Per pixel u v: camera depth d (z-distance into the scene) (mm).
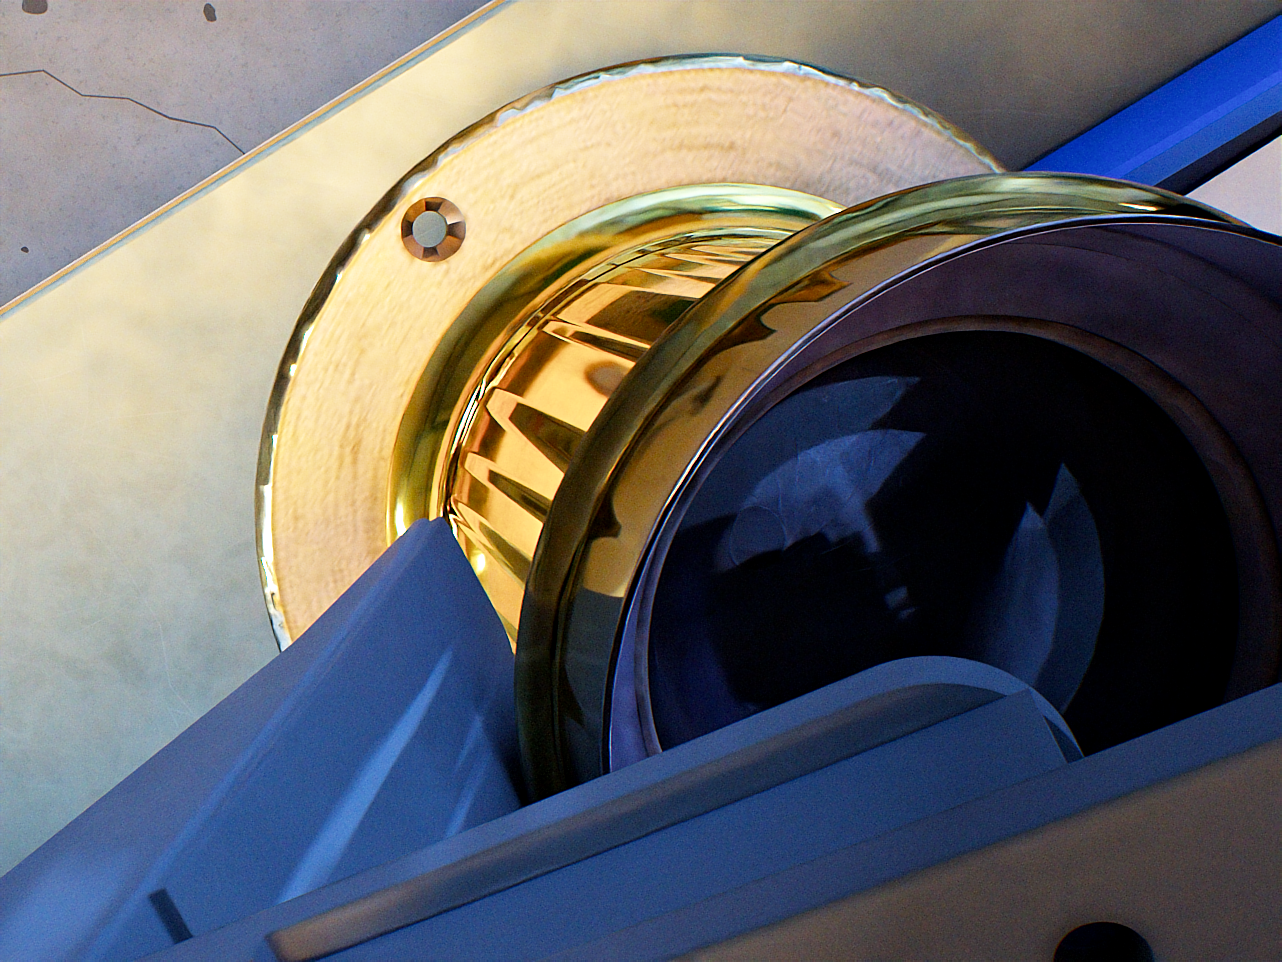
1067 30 221
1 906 97
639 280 169
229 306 258
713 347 122
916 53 226
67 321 265
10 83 1175
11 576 278
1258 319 125
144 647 275
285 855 97
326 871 100
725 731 64
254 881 93
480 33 240
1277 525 131
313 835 101
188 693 275
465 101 243
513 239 189
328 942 69
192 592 270
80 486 271
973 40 224
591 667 118
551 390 162
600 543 121
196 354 261
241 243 255
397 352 191
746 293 122
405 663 124
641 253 181
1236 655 136
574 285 181
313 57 1121
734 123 187
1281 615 133
